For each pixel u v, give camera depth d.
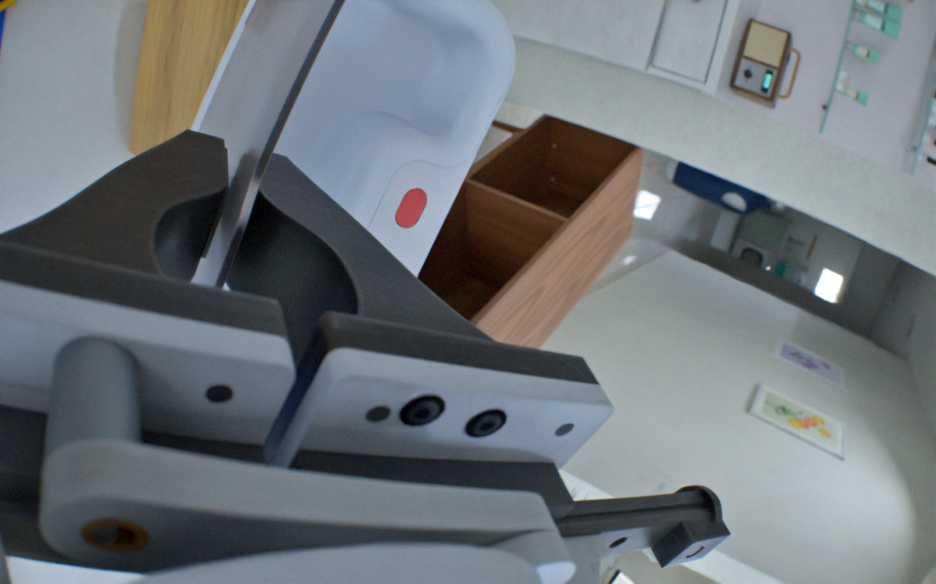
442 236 1.934
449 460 0.081
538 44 1.934
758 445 2.659
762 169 1.637
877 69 1.365
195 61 0.347
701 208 6.598
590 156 2.194
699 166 1.741
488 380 0.076
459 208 1.948
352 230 0.113
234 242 0.104
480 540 0.060
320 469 0.069
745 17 1.408
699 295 4.533
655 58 1.445
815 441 2.778
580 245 1.885
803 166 1.566
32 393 0.051
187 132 0.113
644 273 4.677
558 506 0.085
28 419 0.051
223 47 0.353
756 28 1.425
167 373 0.056
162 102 0.376
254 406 0.063
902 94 1.339
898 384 3.884
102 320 0.051
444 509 0.058
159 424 0.060
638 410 2.734
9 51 0.299
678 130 1.753
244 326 0.062
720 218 8.177
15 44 0.300
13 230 0.065
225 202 0.107
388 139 0.215
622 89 1.819
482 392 0.074
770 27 1.405
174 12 0.353
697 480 2.309
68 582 0.497
